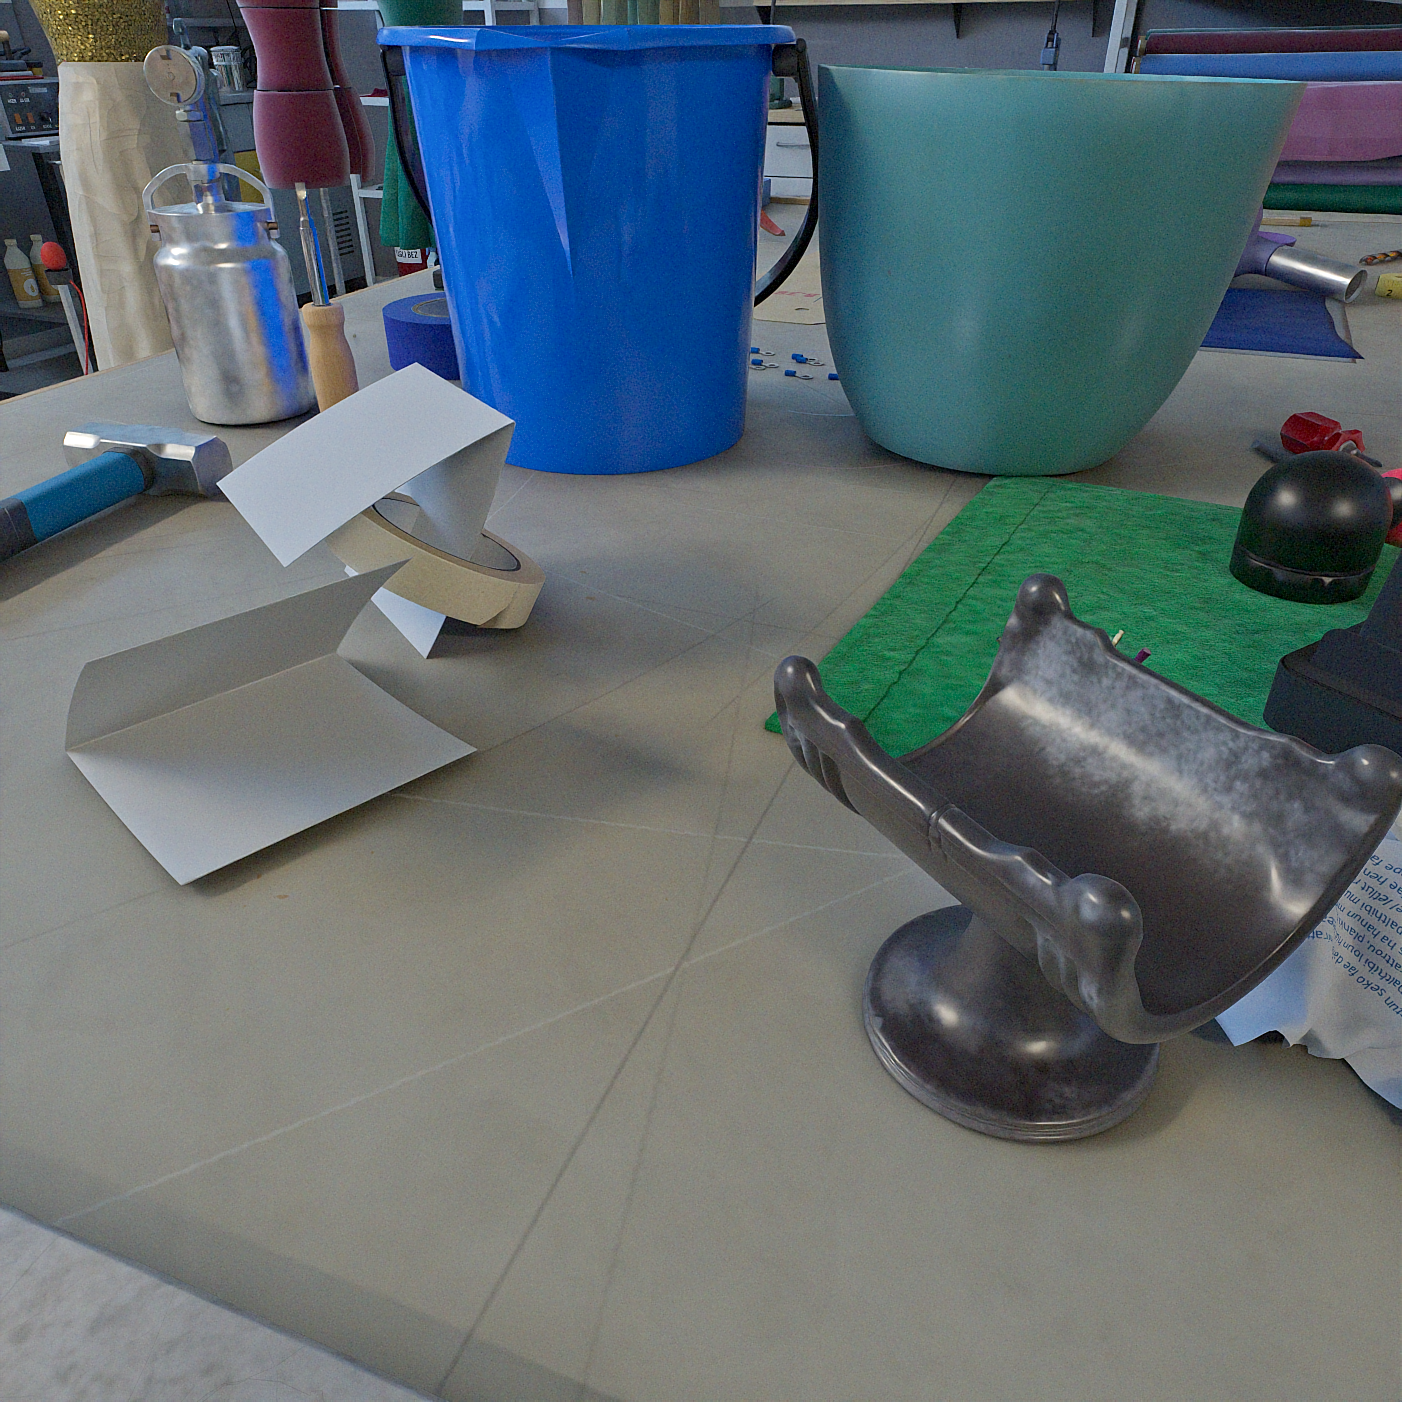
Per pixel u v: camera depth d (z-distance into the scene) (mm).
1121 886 232
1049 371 687
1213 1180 308
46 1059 346
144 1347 238
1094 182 620
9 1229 261
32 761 484
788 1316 276
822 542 682
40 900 408
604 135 664
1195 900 304
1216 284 693
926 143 640
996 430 724
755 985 369
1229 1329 273
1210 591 610
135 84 2325
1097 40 4051
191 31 5008
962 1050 331
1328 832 287
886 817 295
